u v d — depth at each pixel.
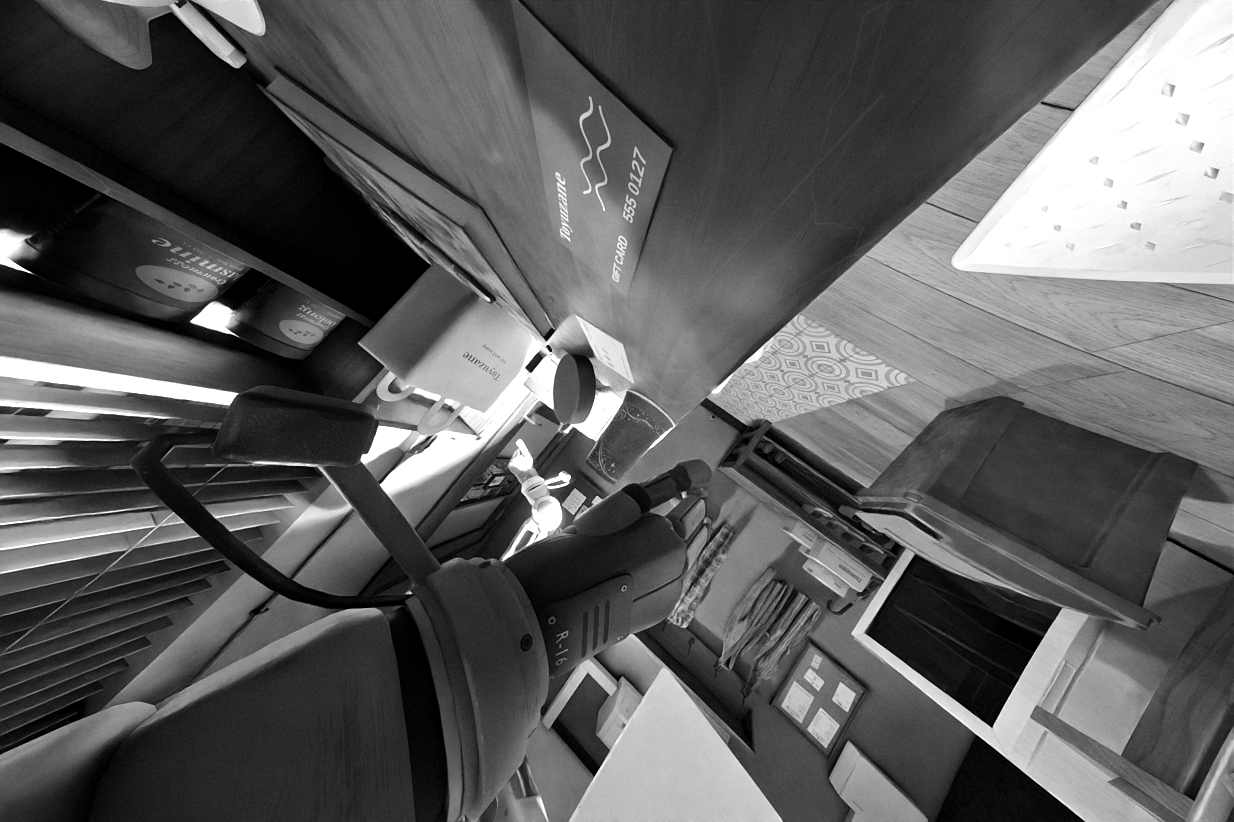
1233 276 0.446
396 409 0.625
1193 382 0.689
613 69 0.073
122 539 0.547
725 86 0.062
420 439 0.851
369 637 0.071
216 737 0.060
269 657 0.068
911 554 1.426
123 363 0.302
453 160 0.167
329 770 0.062
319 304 0.393
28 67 0.273
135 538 0.557
